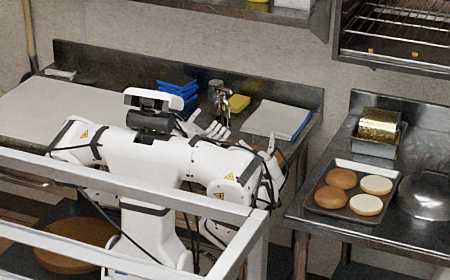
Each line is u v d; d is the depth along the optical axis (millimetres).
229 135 2971
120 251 2105
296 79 3144
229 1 2837
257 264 1239
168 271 1318
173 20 3244
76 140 2057
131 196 1278
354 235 2427
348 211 2513
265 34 3110
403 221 2471
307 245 2569
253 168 1968
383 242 2397
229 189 1929
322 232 2465
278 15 2730
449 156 2816
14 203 4081
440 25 2531
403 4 2819
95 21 3395
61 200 3761
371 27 2730
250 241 1153
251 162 1978
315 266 3516
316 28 2820
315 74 3103
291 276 3344
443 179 2549
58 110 3100
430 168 2745
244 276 2790
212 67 3251
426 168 2744
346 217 2444
